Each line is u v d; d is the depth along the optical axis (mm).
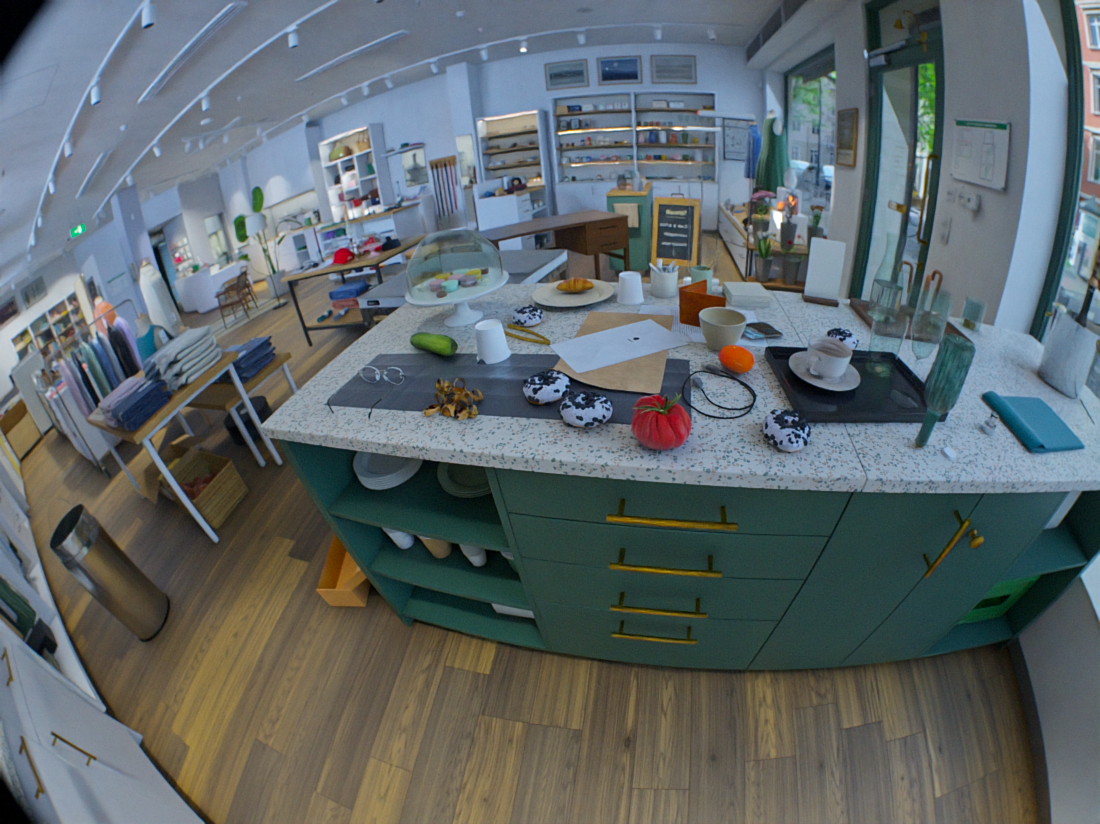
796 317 965
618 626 932
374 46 3091
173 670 948
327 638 1221
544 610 948
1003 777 474
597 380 752
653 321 960
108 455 2248
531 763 911
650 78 4925
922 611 726
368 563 1063
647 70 4849
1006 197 923
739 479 554
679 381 742
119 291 3881
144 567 1355
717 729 950
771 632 858
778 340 861
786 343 848
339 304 3612
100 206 3036
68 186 1602
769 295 1001
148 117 1815
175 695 861
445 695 1085
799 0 1993
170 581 1319
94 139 1322
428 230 6777
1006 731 599
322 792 749
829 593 720
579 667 1165
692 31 3850
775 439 566
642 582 789
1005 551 562
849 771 740
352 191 6629
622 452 600
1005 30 479
